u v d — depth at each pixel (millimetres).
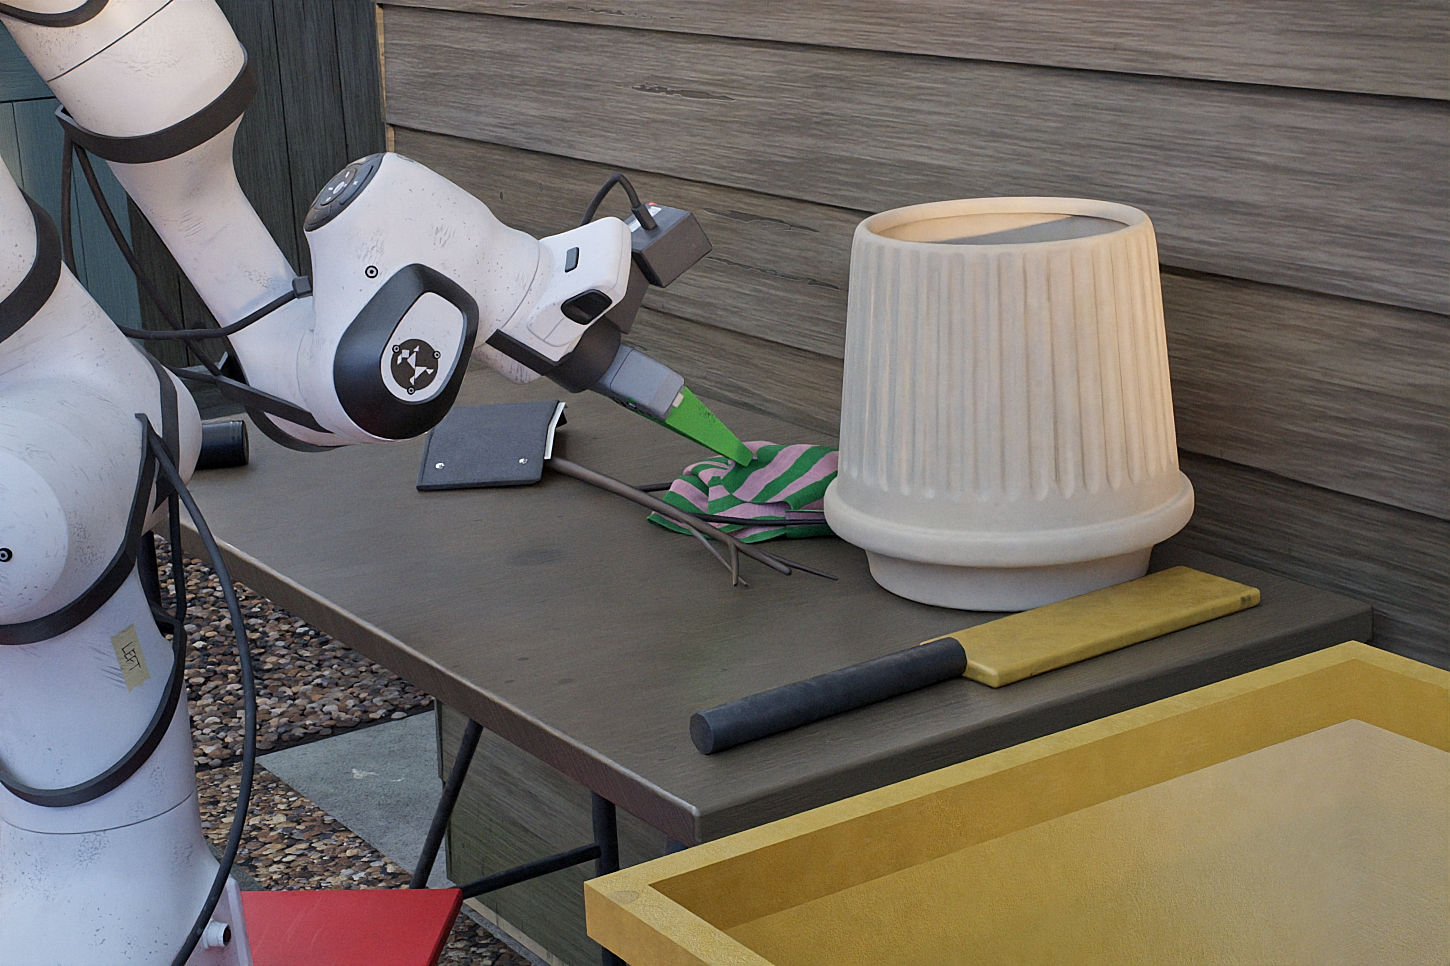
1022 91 1740
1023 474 1487
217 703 3510
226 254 1585
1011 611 1530
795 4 1942
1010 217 1640
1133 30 1627
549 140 2313
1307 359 1555
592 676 1457
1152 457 1527
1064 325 1476
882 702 1393
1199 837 736
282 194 5627
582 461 1938
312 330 1544
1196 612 1489
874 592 1585
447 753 2779
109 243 4867
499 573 1663
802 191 1979
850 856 669
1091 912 711
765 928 656
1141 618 1475
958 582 1528
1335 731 769
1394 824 756
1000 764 699
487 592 1624
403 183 1540
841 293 1965
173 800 1404
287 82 5582
